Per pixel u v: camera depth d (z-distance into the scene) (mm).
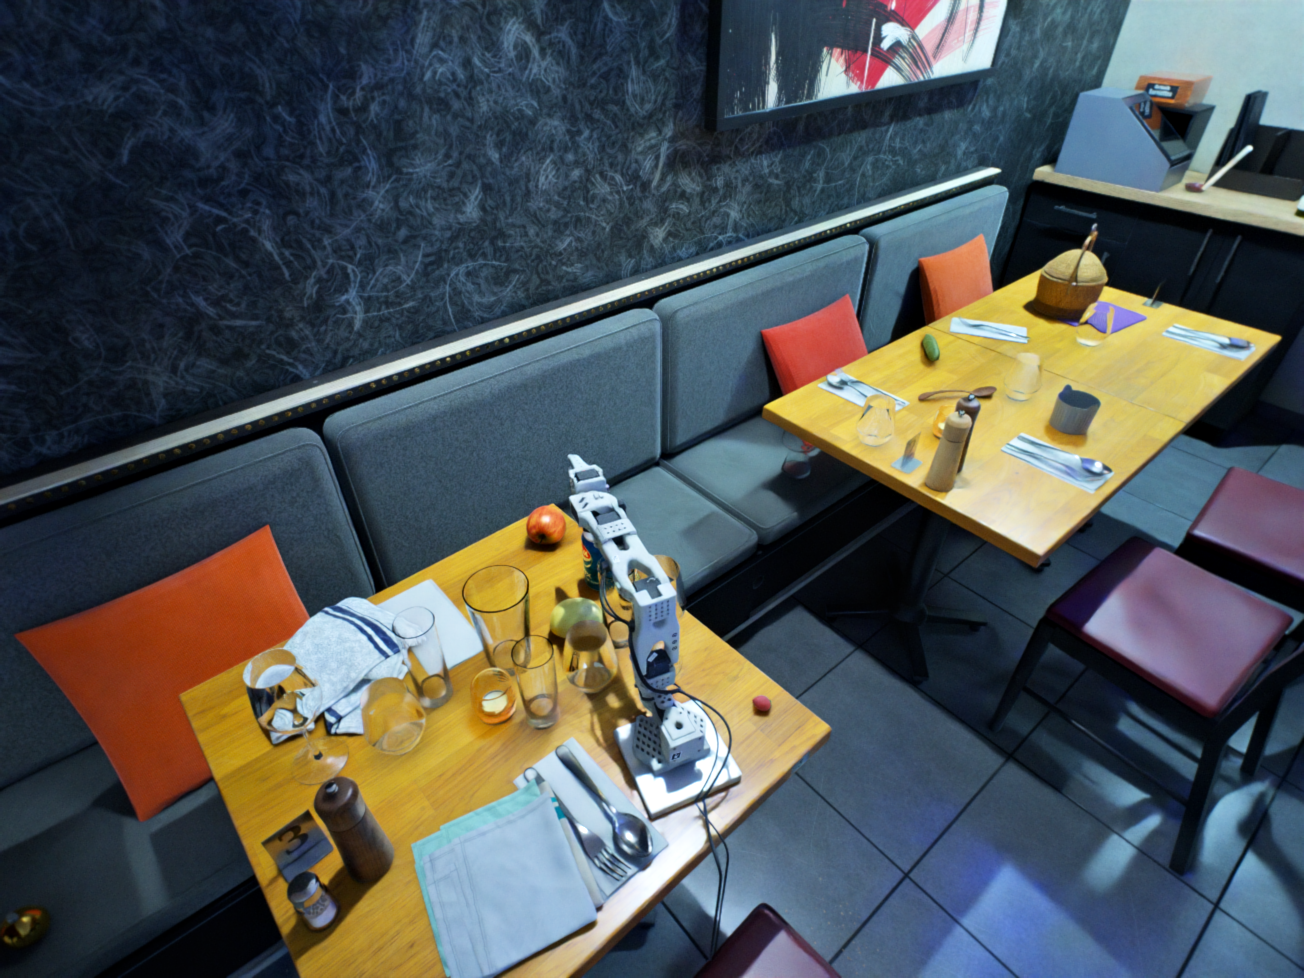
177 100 1085
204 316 1250
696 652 1133
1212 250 2622
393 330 1490
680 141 1735
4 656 1147
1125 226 2802
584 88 1506
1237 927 1497
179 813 1233
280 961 1456
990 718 1899
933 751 1823
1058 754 1815
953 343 1982
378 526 1500
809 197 2145
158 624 1197
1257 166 2725
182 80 1078
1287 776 1765
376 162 1311
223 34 1083
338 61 1196
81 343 1154
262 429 1334
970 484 1475
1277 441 2923
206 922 1249
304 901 773
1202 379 1816
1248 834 1652
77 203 1068
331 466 1385
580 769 964
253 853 888
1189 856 1545
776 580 2089
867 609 2123
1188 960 1451
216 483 1238
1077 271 2009
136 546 1197
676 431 2001
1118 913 1520
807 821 1681
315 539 1414
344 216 1320
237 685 1087
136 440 1243
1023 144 2830
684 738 916
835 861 1608
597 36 1469
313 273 1333
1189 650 1487
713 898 1547
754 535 1810
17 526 1118
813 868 1596
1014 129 2729
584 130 1553
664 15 1544
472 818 918
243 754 995
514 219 1547
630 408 1828
